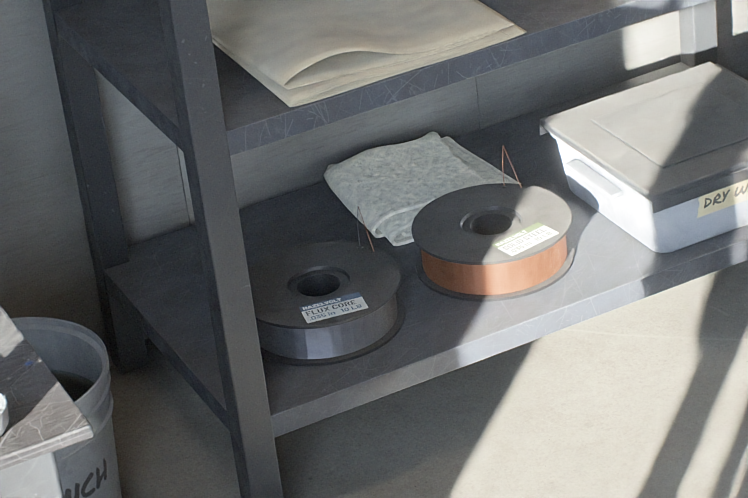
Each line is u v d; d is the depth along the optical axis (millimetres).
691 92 2921
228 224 2426
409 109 3101
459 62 2485
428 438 2765
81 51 2667
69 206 2916
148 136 2930
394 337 2673
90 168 2832
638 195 2731
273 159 3031
